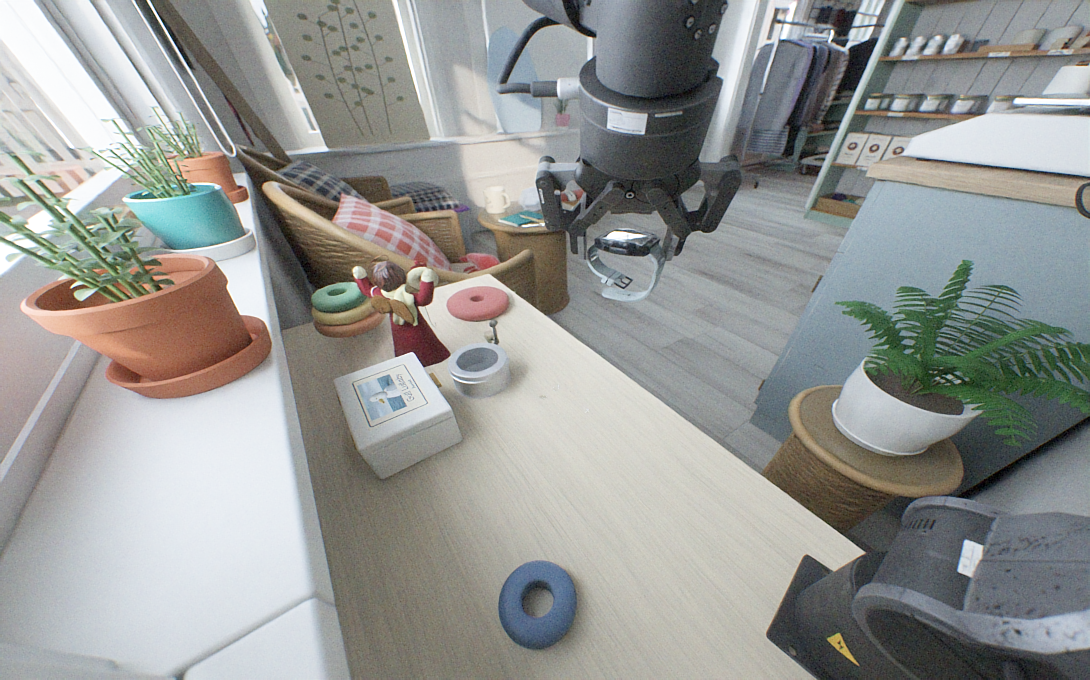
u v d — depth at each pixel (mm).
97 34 578
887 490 547
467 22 2027
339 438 395
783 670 237
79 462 200
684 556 294
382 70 1916
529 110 2434
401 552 299
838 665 222
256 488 186
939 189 601
